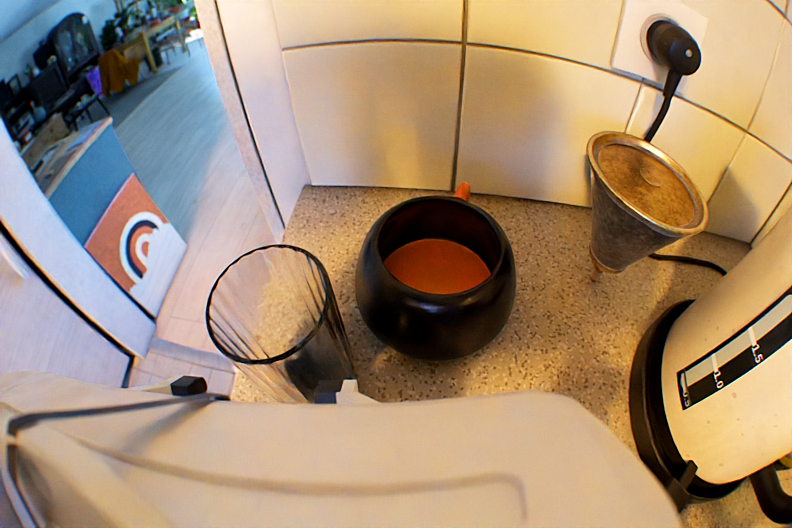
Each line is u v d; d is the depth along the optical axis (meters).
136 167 2.023
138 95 3.099
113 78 2.932
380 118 0.275
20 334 0.549
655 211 0.167
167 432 0.060
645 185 0.177
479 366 0.241
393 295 0.206
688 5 0.124
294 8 0.192
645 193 0.174
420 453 0.060
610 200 0.179
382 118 0.275
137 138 2.321
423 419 0.074
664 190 0.175
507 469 0.051
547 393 0.083
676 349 0.184
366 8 0.193
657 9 0.136
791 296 0.083
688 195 0.178
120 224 1.071
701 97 0.185
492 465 0.053
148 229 1.239
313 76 0.244
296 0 0.186
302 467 0.054
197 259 1.470
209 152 1.985
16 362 0.517
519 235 0.307
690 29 0.135
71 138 0.897
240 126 0.293
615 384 0.225
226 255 1.475
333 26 0.206
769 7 0.069
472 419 0.072
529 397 0.081
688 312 0.192
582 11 0.167
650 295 0.266
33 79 2.082
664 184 0.179
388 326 0.219
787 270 0.088
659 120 0.188
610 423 0.208
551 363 0.239
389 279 0.207
